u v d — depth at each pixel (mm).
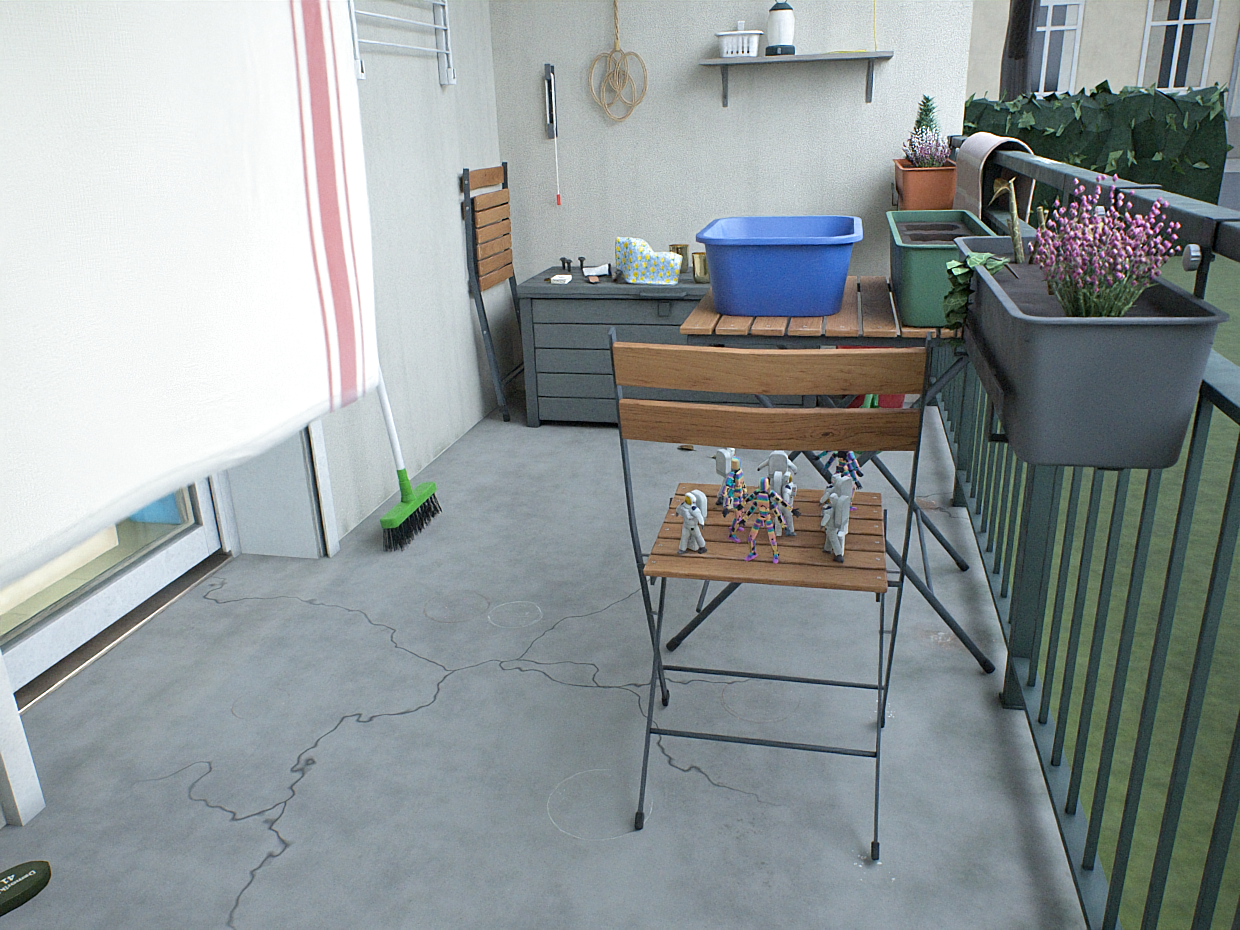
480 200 3512
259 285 436
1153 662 1089
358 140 534
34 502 314
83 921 1448
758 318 1879
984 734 1806
